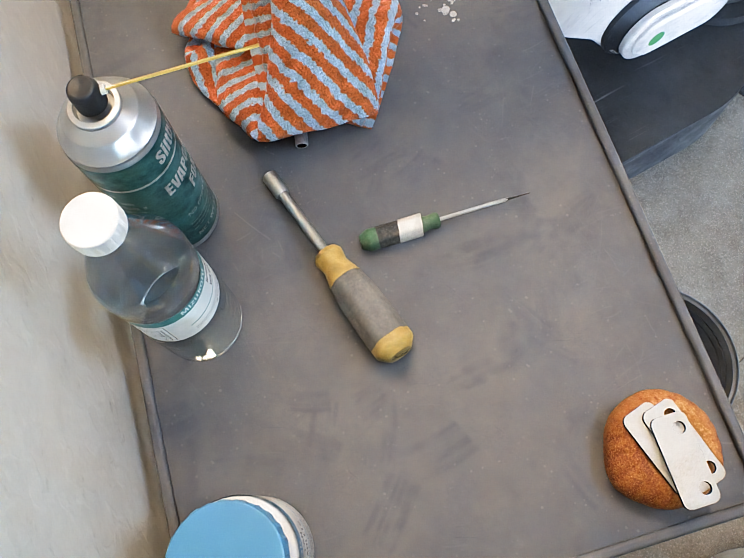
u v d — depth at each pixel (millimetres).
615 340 524
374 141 586
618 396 512
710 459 459
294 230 565
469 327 533
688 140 1313
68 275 490
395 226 544
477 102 591
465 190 568
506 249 551
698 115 1229
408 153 580
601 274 540
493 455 504
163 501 501
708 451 461
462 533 489
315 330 539
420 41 613
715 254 1327
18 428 364
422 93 597
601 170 567
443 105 592
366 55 574
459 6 622
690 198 1364
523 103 589
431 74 602
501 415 512
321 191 574
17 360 383
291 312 544
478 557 484
